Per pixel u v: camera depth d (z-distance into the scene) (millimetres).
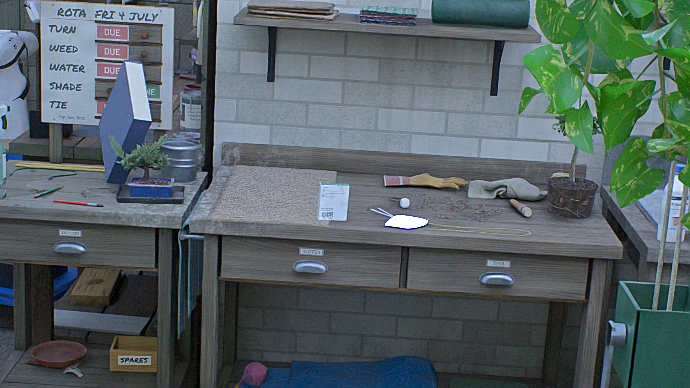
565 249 3014
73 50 3511
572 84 702
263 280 3109
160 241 3198
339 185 3054
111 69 3523
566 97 697
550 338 3651
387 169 3587
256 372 3494
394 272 3075
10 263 4409
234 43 3552
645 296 1186
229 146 3581
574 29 717
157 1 6518
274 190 3329
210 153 3818
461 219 3164
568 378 3808
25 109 4394
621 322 1164
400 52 3546
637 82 860
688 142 788
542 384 3688
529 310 3751
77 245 3192
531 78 3557
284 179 3457
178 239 3170
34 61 6617
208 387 3171
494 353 3794
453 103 3584
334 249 3063
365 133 3613
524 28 3364
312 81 3576
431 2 3507
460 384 3595
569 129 726
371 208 3217
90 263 3222
